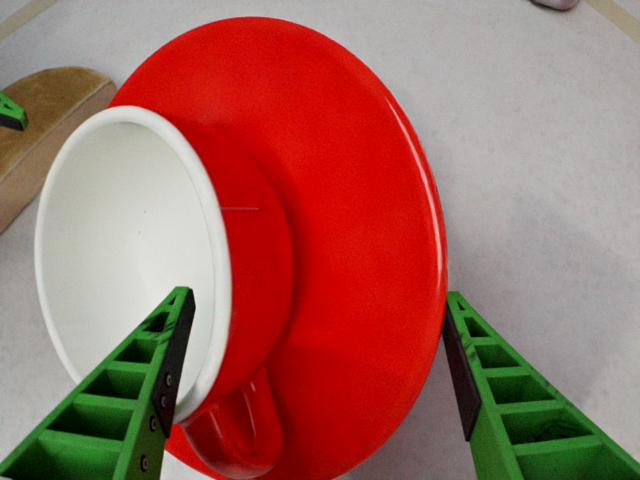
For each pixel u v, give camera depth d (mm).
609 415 227
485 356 128
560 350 238
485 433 104
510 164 278
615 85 316
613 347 241
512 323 241
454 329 131
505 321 241
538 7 339
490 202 267
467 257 253
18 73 270
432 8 324
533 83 306
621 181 284
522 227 263
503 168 277
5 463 70
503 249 257
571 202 273
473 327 135
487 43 316
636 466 90
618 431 224
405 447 212
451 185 268
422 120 284
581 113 301
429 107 288
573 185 278
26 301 213
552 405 107
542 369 233
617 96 312
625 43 337
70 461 82
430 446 213
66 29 289
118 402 92
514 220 264
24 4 298
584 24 338
